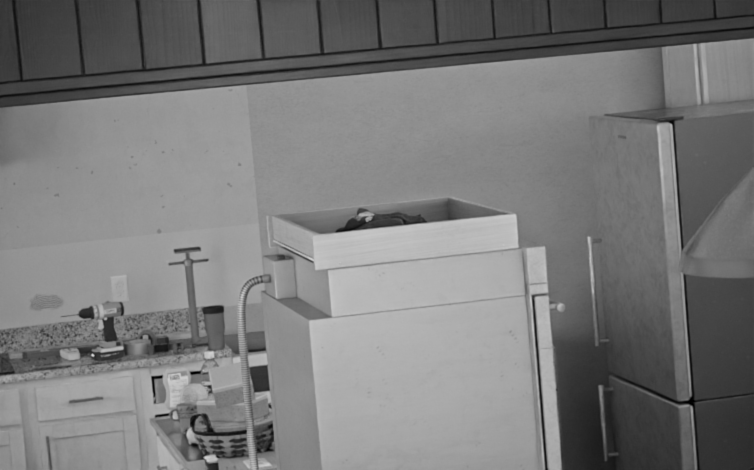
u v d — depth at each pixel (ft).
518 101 32.408
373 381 18.350
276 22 17.724
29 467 29.159
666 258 27.826
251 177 31.614
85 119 31.026
